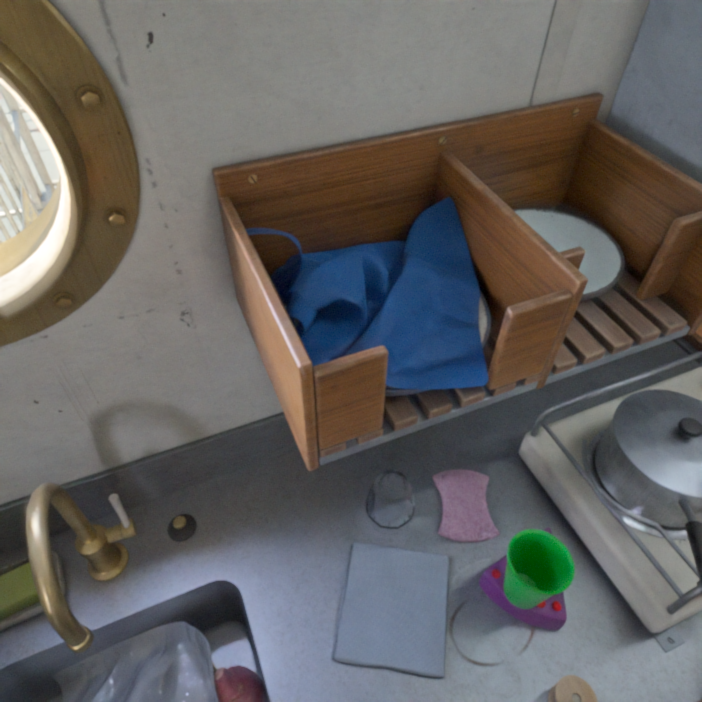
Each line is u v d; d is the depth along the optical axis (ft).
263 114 1.883
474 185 2.073
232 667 2.639
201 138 1.855
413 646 2.582
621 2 2.147
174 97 1.737
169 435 2.817
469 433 3.437
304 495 3.137
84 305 2.112
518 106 2.283
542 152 2.451
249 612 2.708
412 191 2.308
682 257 2.156
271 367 1.948
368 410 1.713
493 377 1.890
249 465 3.259
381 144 2.095
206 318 2.390
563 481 2.939
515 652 2.611
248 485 3.175
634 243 2.394
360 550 2.888
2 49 1.434
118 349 2.317
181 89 1.729
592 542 2.833
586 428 3.157
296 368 1.481
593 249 2.442
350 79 1.921
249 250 1.777
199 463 3.052
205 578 2.815
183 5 1.584
